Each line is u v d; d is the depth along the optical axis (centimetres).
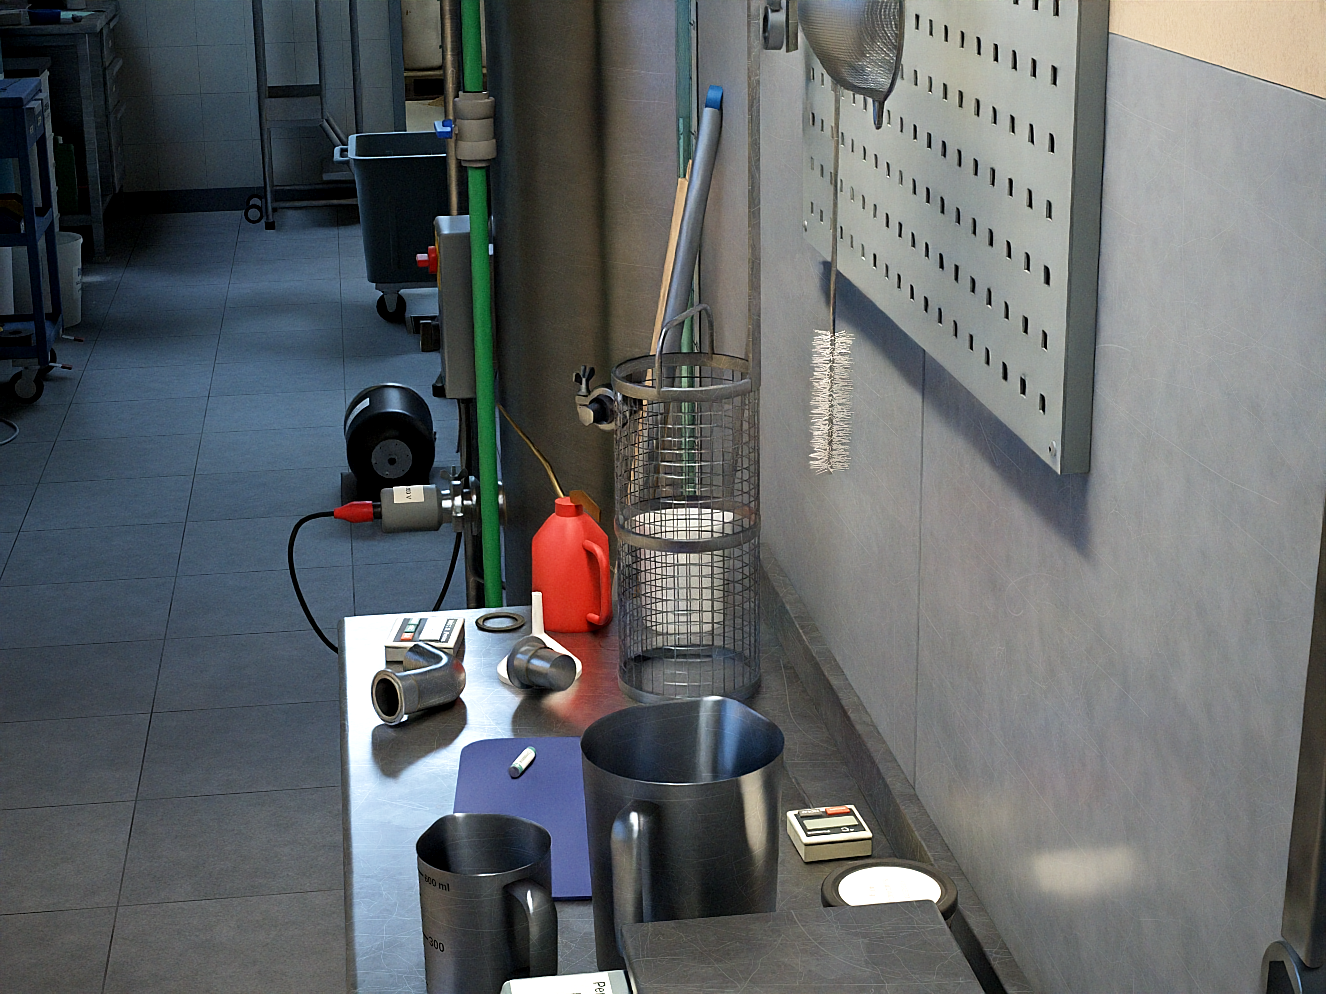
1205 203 108.7
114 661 459.7
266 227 908.8
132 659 460.6
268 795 397.4
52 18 827.4
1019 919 147.8
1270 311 101.7
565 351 313.1
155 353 711.9
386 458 548.8
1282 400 101.0
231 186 948.8
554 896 168.4
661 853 149.5
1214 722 111.5
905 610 174.3
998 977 147.1
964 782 159.7
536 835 156.0
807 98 190.8
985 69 138.0
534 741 195.9
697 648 201.4
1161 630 118.2
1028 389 133.1
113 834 383.1
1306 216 97.3
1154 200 115.5
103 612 487.3
